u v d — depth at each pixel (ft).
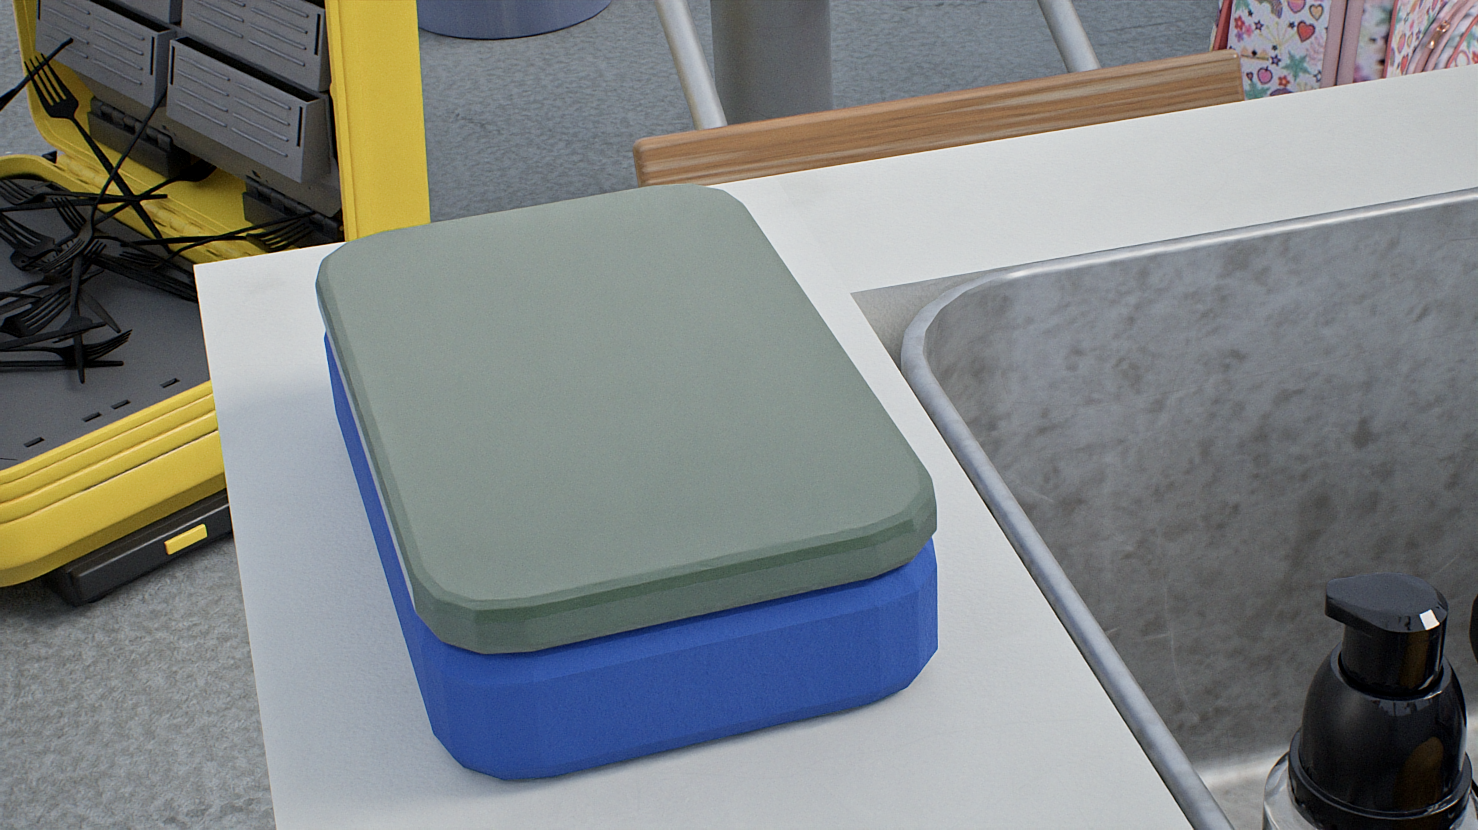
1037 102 5.740
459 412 1.103
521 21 8.957
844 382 1.112
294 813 1.020
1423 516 1.571
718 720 1.032
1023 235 1.439
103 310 6.079
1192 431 1.485
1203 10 8.950
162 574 6.105
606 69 8.718
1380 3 6.102
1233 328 1.453
